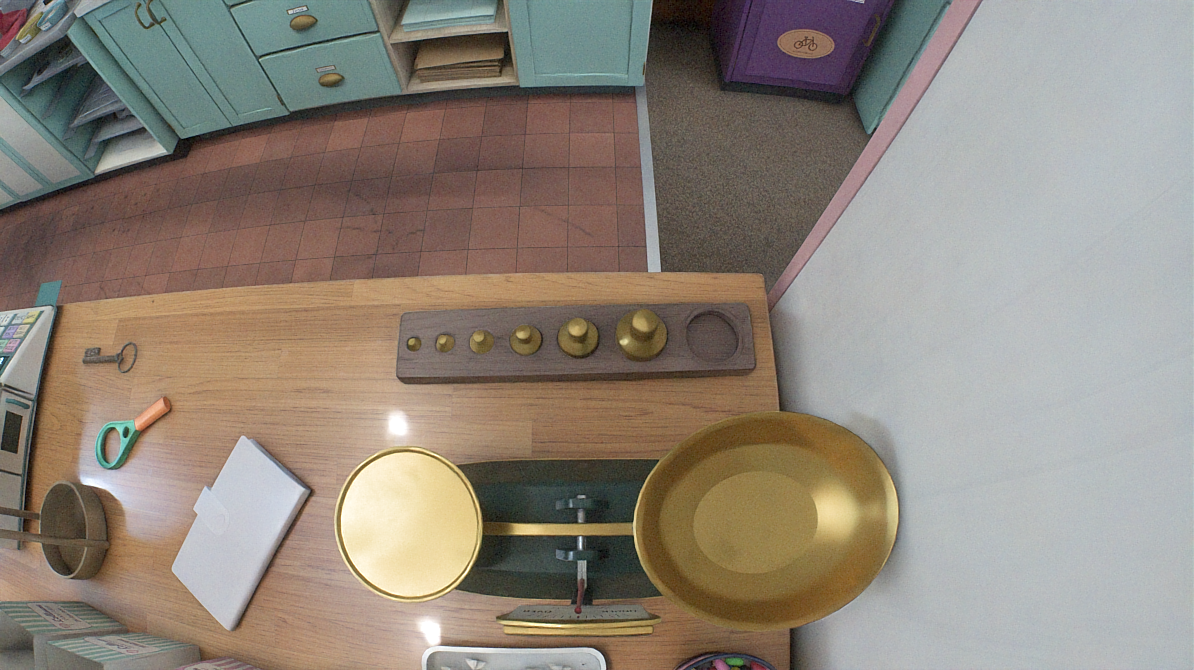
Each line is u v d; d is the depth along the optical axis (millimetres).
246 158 1764
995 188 225
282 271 1599
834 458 357
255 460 487
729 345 540
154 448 504
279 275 1595
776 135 1781
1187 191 105
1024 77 185
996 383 234
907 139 307
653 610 468
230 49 1343
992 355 238
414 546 358
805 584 337
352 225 1651
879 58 1606
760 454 370
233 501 471
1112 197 145
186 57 1310
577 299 565
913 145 300
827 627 425
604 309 538
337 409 525
